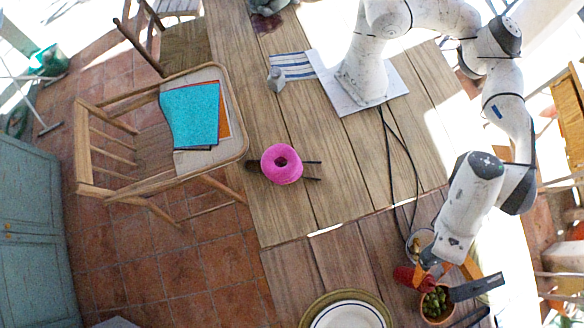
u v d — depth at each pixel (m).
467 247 0.401
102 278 1.399
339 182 0.799
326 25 0.959
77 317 1.285
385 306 0.697
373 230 0.761
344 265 0.736
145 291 1.389
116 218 1.502
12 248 0.933
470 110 0.867
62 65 1.755
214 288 1.406
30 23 1.472
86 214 1.505
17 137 1.665
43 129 1.677
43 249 1.173
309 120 0.851
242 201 1.330
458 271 0.721
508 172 0.399
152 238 1.476
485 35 0.516
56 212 1.383
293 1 0.973
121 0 2.025
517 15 1.146
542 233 1.448
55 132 1.668
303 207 0.780
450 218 0.426
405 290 0.712
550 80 0.840
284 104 0.866
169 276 1.417
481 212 0.378
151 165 1.011
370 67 0.769
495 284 0.375
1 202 0.934
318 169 0.810
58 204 1.475
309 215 0.774
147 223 1.497
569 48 1.963
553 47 1.937
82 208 1.515
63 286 1.232
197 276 1.420
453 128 0.847
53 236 1.292
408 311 0.695
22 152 1.173
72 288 1.352
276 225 0.767
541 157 1.106
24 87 1.805
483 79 1.654
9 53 1.961
